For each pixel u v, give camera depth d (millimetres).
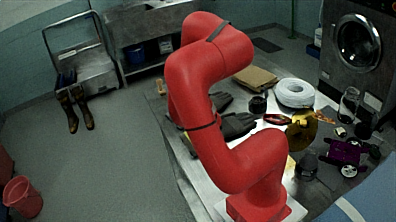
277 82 1133
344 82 2106
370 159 701
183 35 484
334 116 899
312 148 792
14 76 2844
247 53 424
